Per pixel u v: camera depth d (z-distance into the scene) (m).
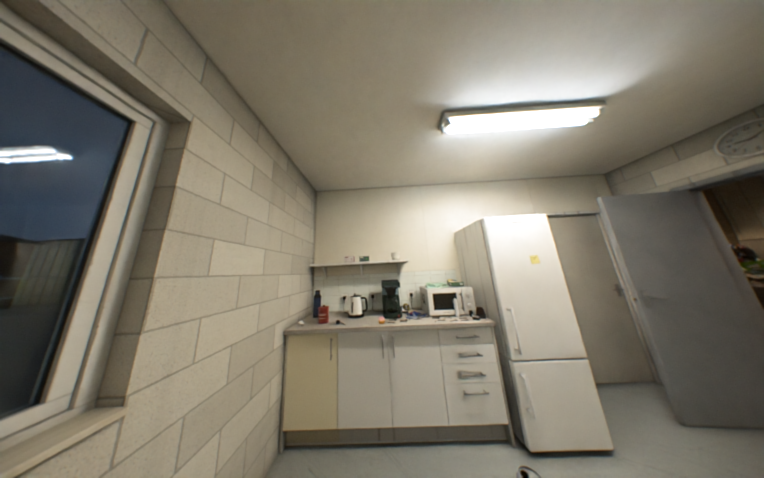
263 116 1.254
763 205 8.700
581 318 1.999
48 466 0.425
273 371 1.291
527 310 1.373
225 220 0.954
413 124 1.387
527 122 1.358
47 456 0.412
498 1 0.765
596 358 1.905
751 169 1.408
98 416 0.511
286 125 1.338
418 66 0.994
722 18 0.856
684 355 1.429
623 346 1.922
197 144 0.825
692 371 1.402
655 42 0.937
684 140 1.712
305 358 1.422
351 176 2.085
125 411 0.539
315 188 2.330
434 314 1.613
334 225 2.290
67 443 0.439
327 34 0.843
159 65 0.693
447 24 0.829
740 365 1.379
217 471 0.836
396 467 1.160
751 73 1.123
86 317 0.552
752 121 1.381
